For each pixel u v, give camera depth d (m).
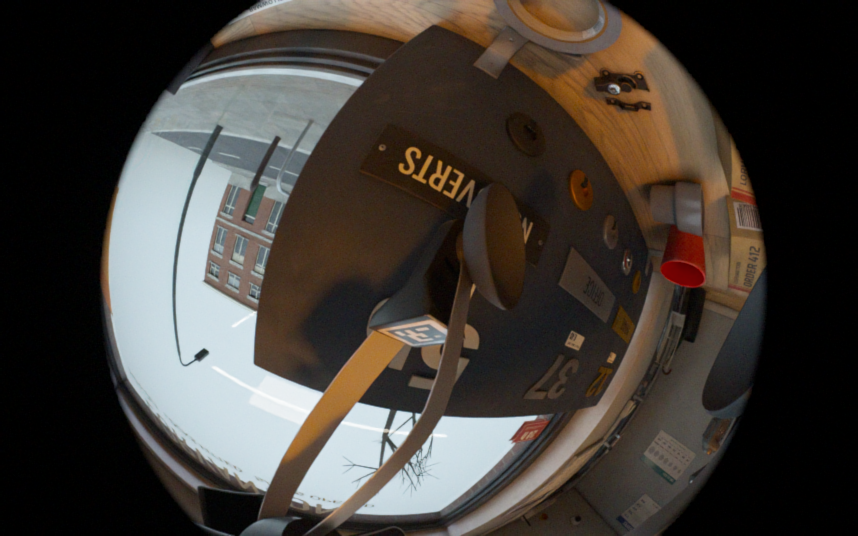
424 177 0.130
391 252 0.140
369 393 0.160
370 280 0.140
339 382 0.052
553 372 0.226
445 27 0.090
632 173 0.168
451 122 0.127
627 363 0.346
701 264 0.102
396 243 0.140
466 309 0.055
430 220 0.143
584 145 0.169
